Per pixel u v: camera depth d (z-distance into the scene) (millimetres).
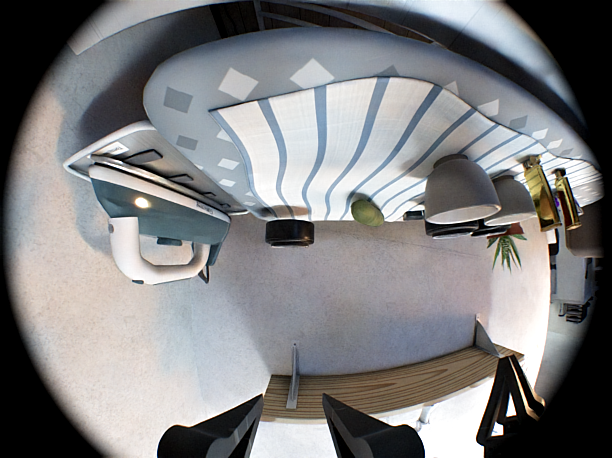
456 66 56
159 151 152
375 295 454
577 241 224
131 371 209
